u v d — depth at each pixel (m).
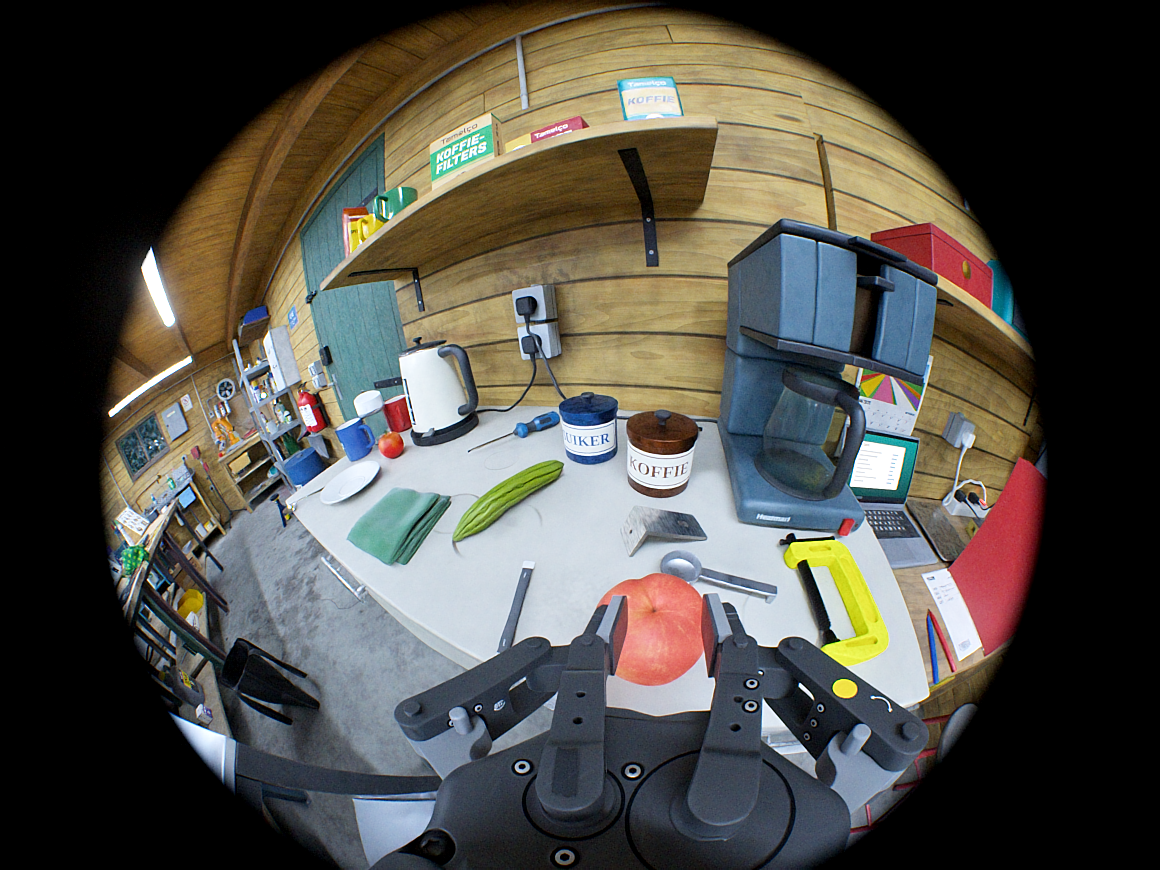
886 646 0.093
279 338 1.040
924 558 0.220
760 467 0.303
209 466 1.438
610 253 0.430
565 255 0.458
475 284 0.552
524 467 0.442
